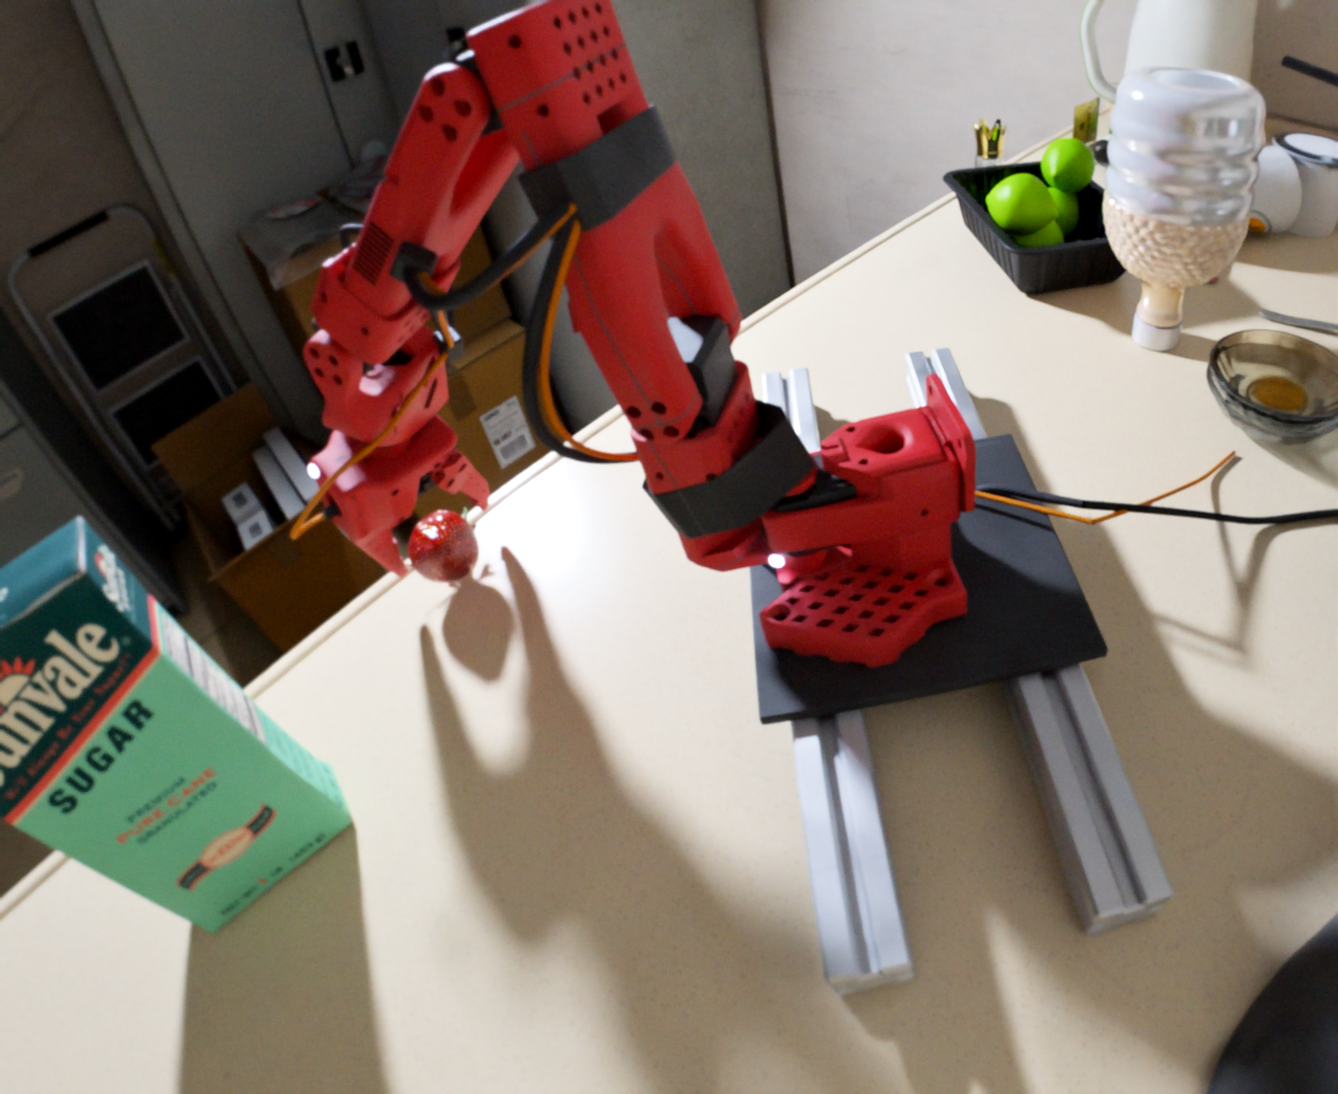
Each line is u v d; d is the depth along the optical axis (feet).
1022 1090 0.653
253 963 0.650
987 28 3.636
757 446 0.879
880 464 0.944
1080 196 2.229
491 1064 0.626
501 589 1.206
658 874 0.843
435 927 0.746
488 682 1.054
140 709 0.553
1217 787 0.942
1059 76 3.588
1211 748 0.990
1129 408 1.608
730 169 4.612
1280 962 0.747
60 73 3.289
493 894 0.794
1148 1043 0.687
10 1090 0.420
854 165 4.647
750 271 5.124
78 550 0.499
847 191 4.804
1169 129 1.357
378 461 0.943
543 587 1.214
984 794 0.949
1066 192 2.174
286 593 3.974
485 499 1.258
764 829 0.903
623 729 1.010
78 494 3.404
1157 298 1.701
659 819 0.904
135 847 0.555
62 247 3.701
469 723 0.993
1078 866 0.782
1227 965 0.751
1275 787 0.934
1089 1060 0.676
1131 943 0.783
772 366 1.741
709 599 1.208
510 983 0.707
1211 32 2.526
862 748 0.902
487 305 4.885
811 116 4.603
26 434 3.003
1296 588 1.212
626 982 0.729
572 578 1.233
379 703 1.001
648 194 0.722
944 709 1.054
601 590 1.215
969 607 1.056
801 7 4.151
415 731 0.971
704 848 0.877
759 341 1.828
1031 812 0.927
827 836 0.808
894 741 1.013
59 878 0.651
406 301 0.755
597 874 0.835
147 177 3.448
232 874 0.673
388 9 4.068
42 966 0.549
